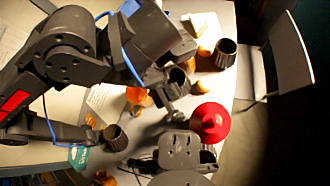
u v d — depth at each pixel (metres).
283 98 0.792
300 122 0.654
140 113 0.412
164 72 0.209
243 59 0.627
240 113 0.935
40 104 0.383
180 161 0.117
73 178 1.369
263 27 0.697
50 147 0.438
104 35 0.105
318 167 0.415
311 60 0.436
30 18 0.238
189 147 0.119
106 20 0.657
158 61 0.190
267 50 0.658
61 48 0.060
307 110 0.640
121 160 0.421
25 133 0.117
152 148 0.397
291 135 0.671
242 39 0.937
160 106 0.237
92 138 0.351
